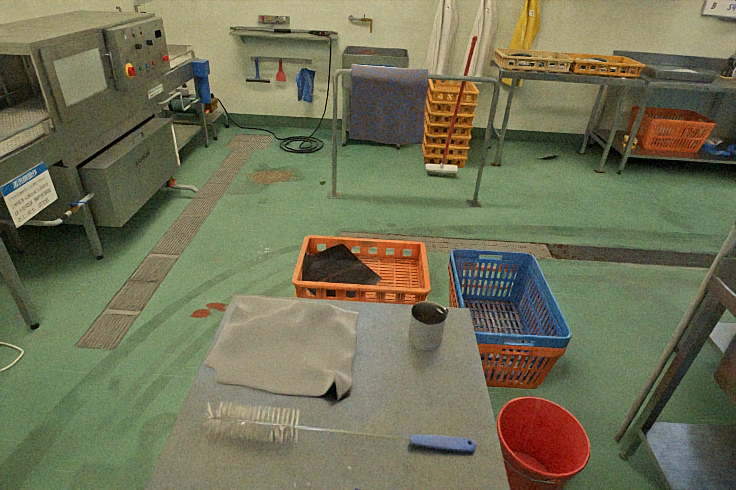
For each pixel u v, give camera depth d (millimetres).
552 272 2760
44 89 2095
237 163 3950
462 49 4347
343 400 876
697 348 1379
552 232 3179
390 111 3088
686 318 1418
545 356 1820
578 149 4683
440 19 4055
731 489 1419
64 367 1962
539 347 1794
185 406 846
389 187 3676
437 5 4149
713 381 2067
